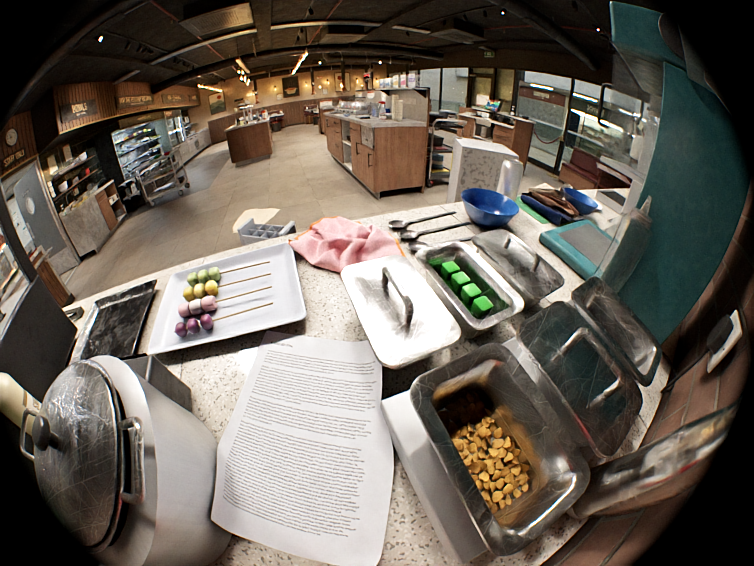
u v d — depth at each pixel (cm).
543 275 33.8
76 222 186.7
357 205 269.4
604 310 24.3
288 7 215.9
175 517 7.4
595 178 304.8
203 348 32.4
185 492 10.2
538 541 9.7
